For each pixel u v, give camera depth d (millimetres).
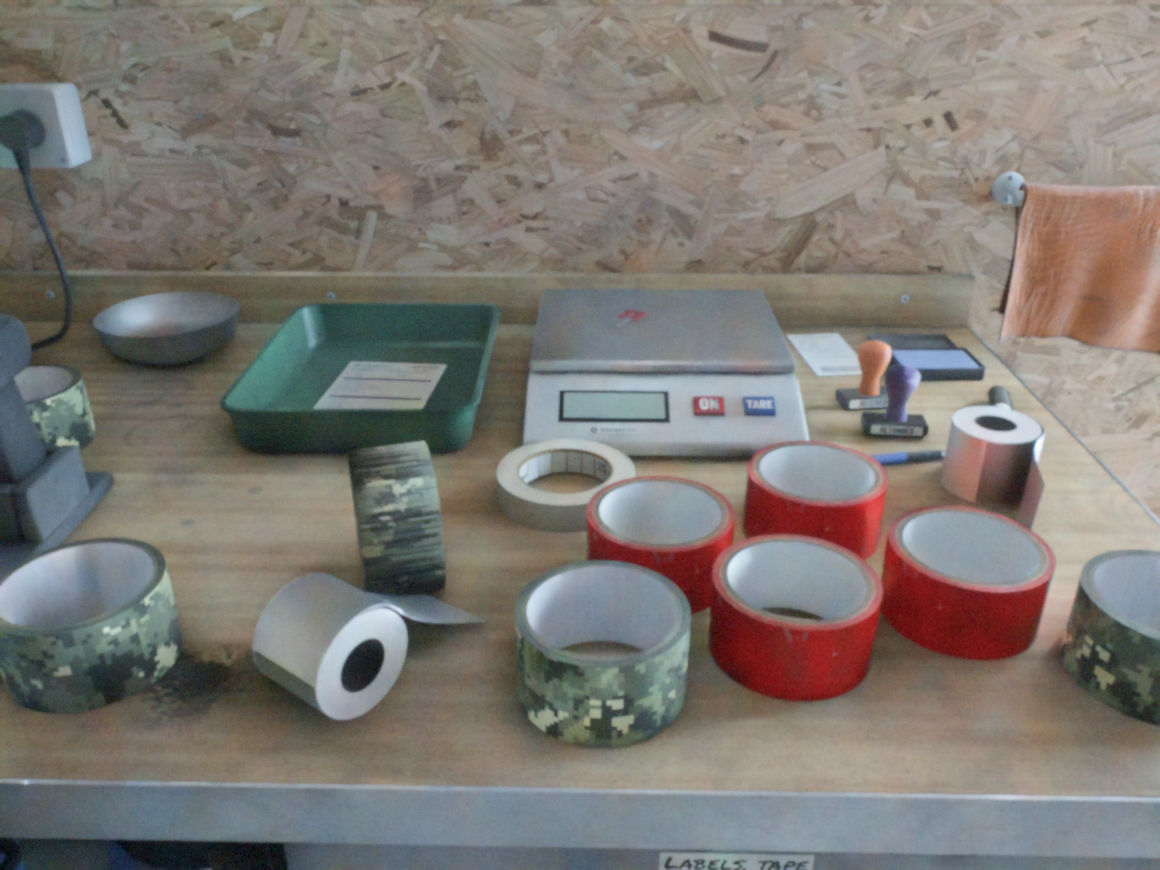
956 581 597
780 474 768
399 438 851
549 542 735
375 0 1032
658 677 535
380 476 625
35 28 1052
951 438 793
